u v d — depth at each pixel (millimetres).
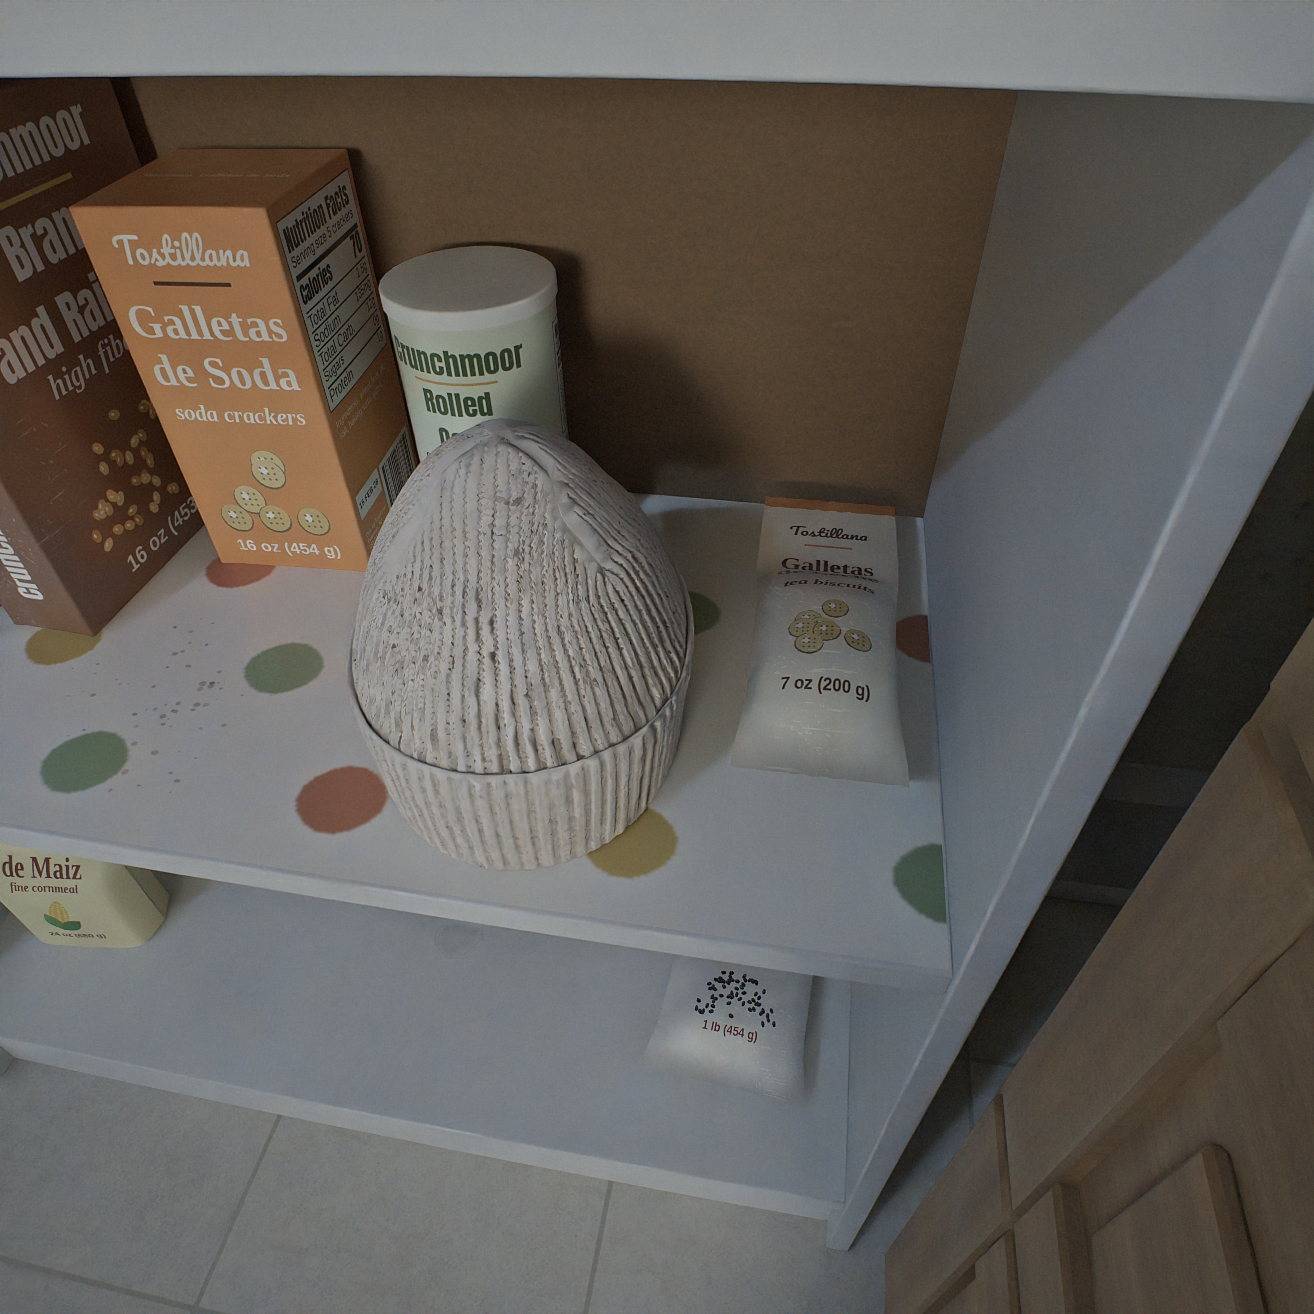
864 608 478
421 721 382
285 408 513
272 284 461
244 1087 691
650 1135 663
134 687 520
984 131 463
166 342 493
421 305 471
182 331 487
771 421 601
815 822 444
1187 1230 221
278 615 565
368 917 798
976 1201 403
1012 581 362
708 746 481
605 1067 700
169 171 486
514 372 497
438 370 490
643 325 570
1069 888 926
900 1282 541
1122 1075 267
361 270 541
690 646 447
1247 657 707
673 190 511
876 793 457
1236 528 213
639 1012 732
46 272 480
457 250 529
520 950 774
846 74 166
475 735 375
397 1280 697
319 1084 693
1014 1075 371
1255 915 206
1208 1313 207
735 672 522
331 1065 703
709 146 492
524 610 366
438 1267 703
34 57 188
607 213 526
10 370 468
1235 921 214
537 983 751
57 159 475
